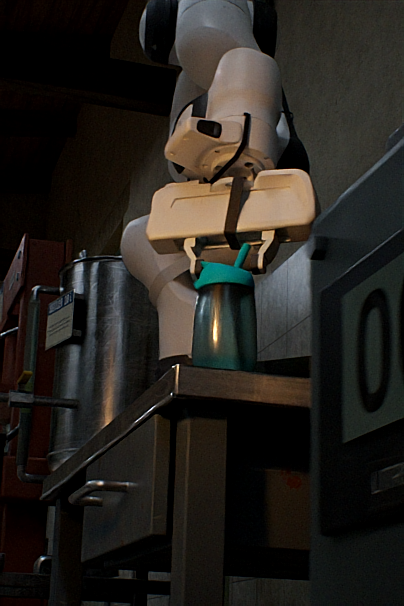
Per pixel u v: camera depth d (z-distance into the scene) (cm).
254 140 133.8
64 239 689.2
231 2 163.2
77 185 665.4
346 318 31.0
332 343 31.9
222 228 130.3
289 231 128.8
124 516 130.5
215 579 114.2
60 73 439.2
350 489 29.6
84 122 667.2
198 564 114.1
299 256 295.6
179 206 134.3
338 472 30.4
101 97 444.5
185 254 174.6
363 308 30.0
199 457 117.2
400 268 28.1
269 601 287.9
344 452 30.2
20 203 777.8
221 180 132.6
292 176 130.6
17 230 772.0
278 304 306.9
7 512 275.0
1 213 771.9
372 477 28.3
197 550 114.5
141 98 446.4
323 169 287.4
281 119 154.6
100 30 606.5
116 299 234.2
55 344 237.3
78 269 239.2
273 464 124.2
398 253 28.4
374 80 262.8
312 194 128.7
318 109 295.9
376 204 31.1
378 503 27.8
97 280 236.0
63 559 183.2
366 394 29.2
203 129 132.3
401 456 26.9
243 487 122.5
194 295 172.1
